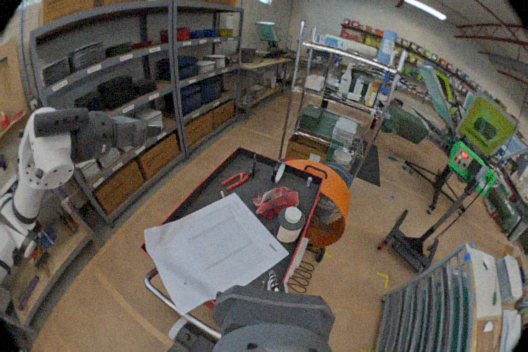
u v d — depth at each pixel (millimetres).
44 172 134
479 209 2136
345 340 978
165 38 1388
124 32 1120
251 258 590
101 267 1115
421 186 2388
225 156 2362
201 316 1058
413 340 607
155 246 552
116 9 663
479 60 2058
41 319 464
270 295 162
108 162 1250
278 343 75
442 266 721
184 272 508
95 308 847
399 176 2493
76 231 1036
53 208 1032
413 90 3560
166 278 446
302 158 1914
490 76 2041
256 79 4053
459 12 1288
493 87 2132
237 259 581
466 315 459
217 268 549
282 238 626
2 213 101
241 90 3682
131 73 1458
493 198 1124
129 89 1192
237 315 124
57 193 767
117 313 895
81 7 445
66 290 825
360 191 2154
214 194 772
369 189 2198
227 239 631
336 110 4054
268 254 607
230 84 3240
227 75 3033
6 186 356
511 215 800
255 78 3990
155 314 989
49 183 153
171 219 631
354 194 2105
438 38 2542
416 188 2334
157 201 1734
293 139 2072
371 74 3878
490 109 784
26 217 154
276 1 3126
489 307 286
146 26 1292
